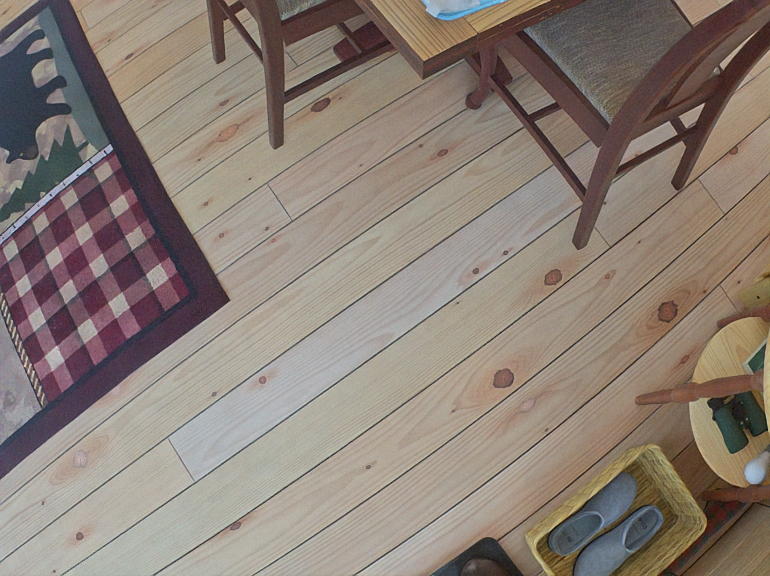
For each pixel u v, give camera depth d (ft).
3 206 5.019
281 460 4.608
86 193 5.048
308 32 4.033
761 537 3.925
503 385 4.768
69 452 4.558
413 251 4.997
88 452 4.566
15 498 4.434
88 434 4.602
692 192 5.177
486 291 4.933
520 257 5.001
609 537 4.338
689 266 5.016
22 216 4.996
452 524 4.521
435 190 5.119
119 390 4.694
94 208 5.015
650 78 2.906
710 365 3.995
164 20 5.536
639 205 5.131
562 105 3.947
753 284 4.718
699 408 3.926
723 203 5.163
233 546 4.440
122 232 4.966
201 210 5.053
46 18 5.561
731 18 2.069
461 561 4.442
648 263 5.013
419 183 5.130
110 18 5.563
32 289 4.836
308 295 4.902
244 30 4.503
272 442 4.638
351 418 4.693
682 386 3.953
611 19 3.809
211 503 4.514
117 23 5.543
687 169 4.843
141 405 4.673
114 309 4.811
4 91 5.334
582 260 5.006
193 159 5.162
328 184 5.117
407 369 4.785
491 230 5.048
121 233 4.963
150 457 4.579
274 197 5.085
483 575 4.237
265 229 5.021
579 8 3.810
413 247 5.004
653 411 4.732
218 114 5.267
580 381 4.782
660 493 4.527
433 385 4.760
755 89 5.487
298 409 4.713
